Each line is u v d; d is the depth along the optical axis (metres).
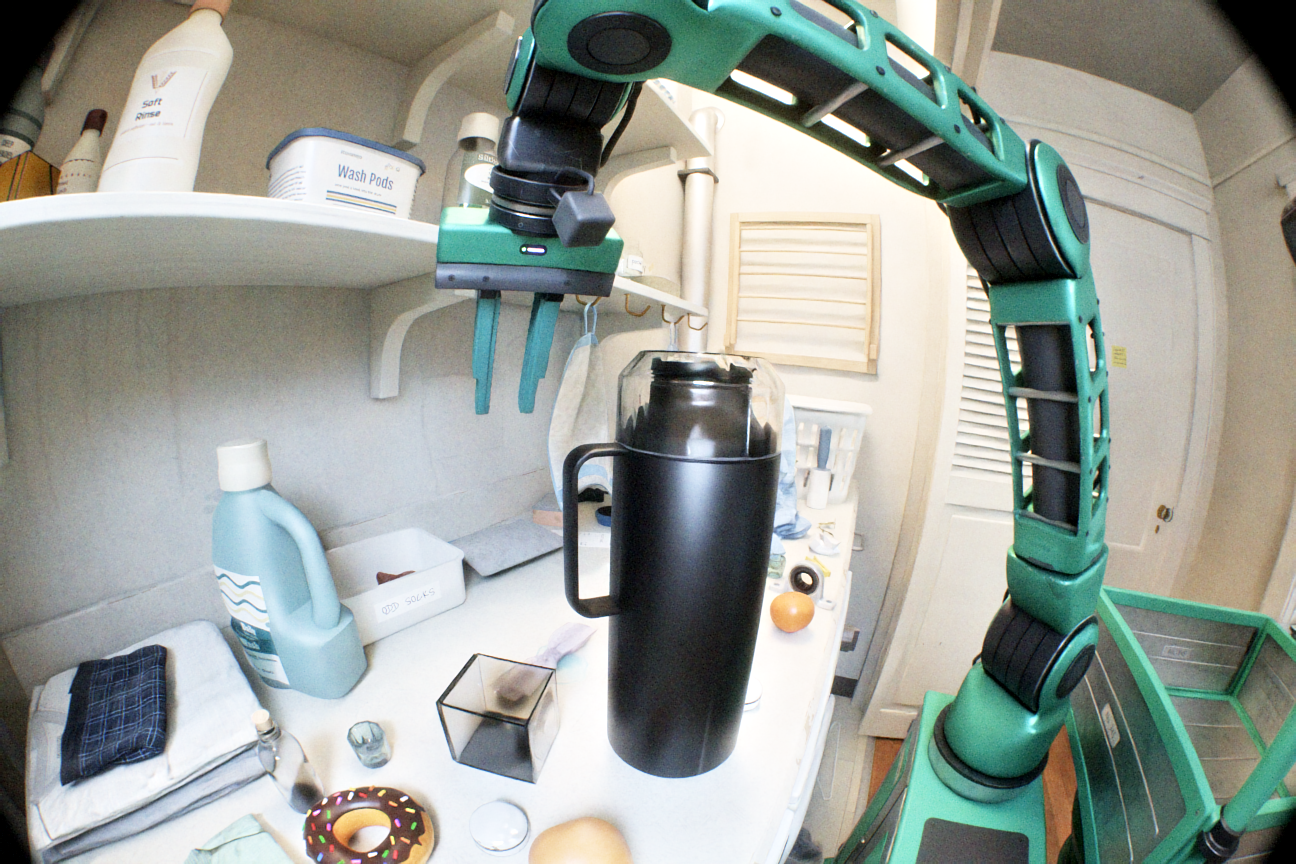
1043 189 0.174
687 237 1.427
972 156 0.165
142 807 0.109
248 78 0.265
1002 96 0.906
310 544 0.330
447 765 0.307
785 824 0.312
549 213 0.251
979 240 0.242
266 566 0.313
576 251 0.284
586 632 0.546
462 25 0.400
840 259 1.308
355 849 0.196
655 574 0.272
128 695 0.174
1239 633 0.212
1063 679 0.287
